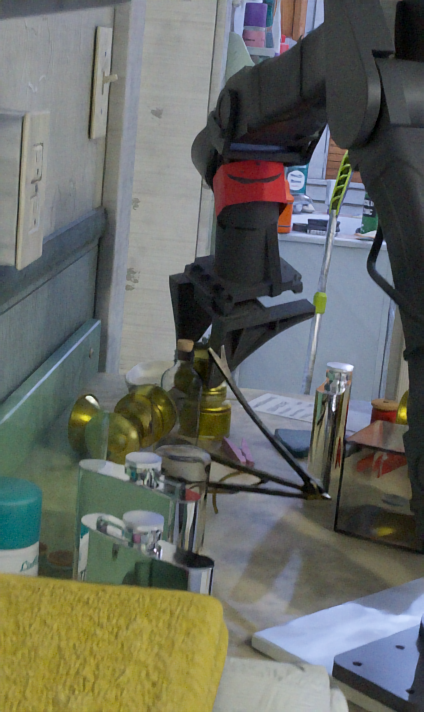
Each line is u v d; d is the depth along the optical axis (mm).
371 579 945
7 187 949
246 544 991
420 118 871
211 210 2630
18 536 746
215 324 1175
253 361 3835
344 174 3333
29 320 1179
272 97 1053
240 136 1101
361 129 863
